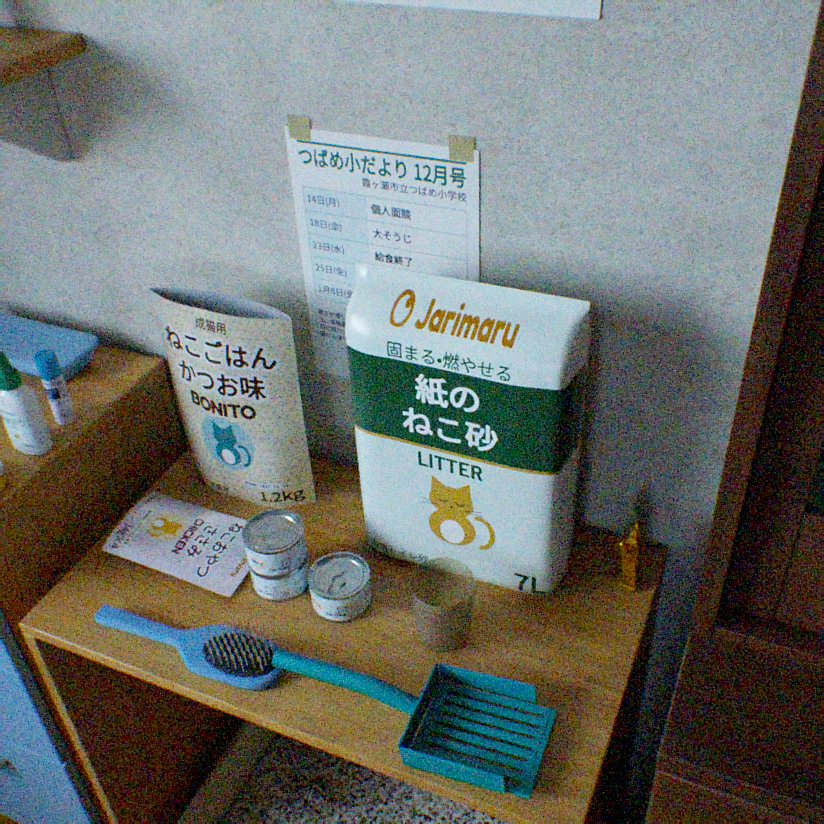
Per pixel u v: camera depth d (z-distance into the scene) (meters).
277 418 1.030
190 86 0.947
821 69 0.412
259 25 0.874
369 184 0.924
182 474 1.167
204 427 1.073
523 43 0.782
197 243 1.069
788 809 0.559
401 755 0.824
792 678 0.620
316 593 0.951
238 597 1.001
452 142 0.859
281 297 1.064
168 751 1.298
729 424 0.915
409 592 0.997
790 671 0.625
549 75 0.788
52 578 1.095
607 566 1.011
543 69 0.788
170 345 1.038
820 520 0.573
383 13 0.817
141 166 1.036
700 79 0.740
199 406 1.058
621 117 0.784
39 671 1.109
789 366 0.521
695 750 0.581
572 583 0.998
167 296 1.029
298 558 0.972
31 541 1.049
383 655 0.932
